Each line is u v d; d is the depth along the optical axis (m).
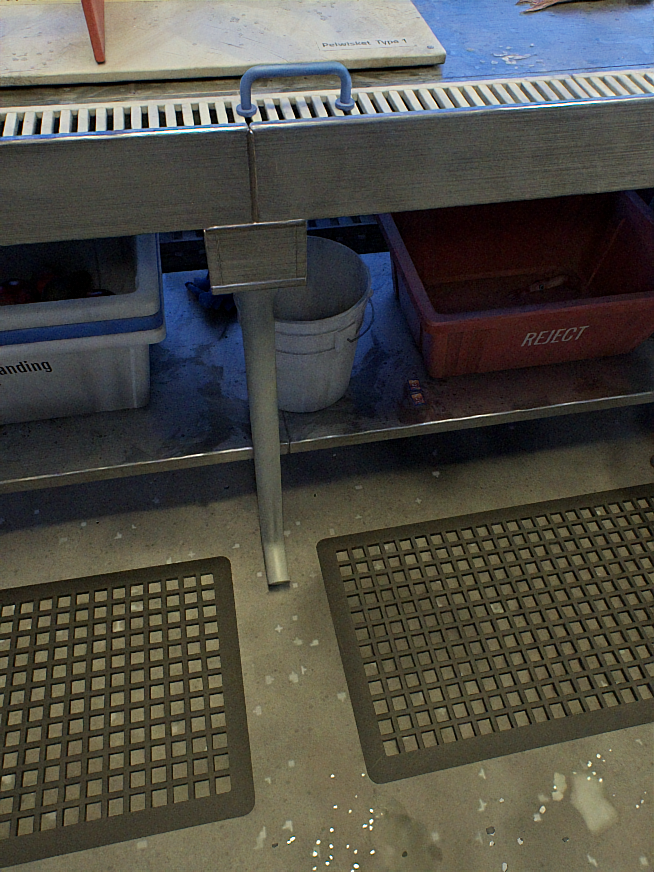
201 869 0.968
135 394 1.149
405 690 1.126
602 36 0.729
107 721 1.081
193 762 1.053
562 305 1.101
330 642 1.185
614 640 1.205
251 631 1.194
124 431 1.158
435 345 1.160
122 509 1.348
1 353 0.952
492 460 1.456
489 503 1.384
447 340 1.148
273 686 1.134
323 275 1.184
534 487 1.413
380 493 1.391
